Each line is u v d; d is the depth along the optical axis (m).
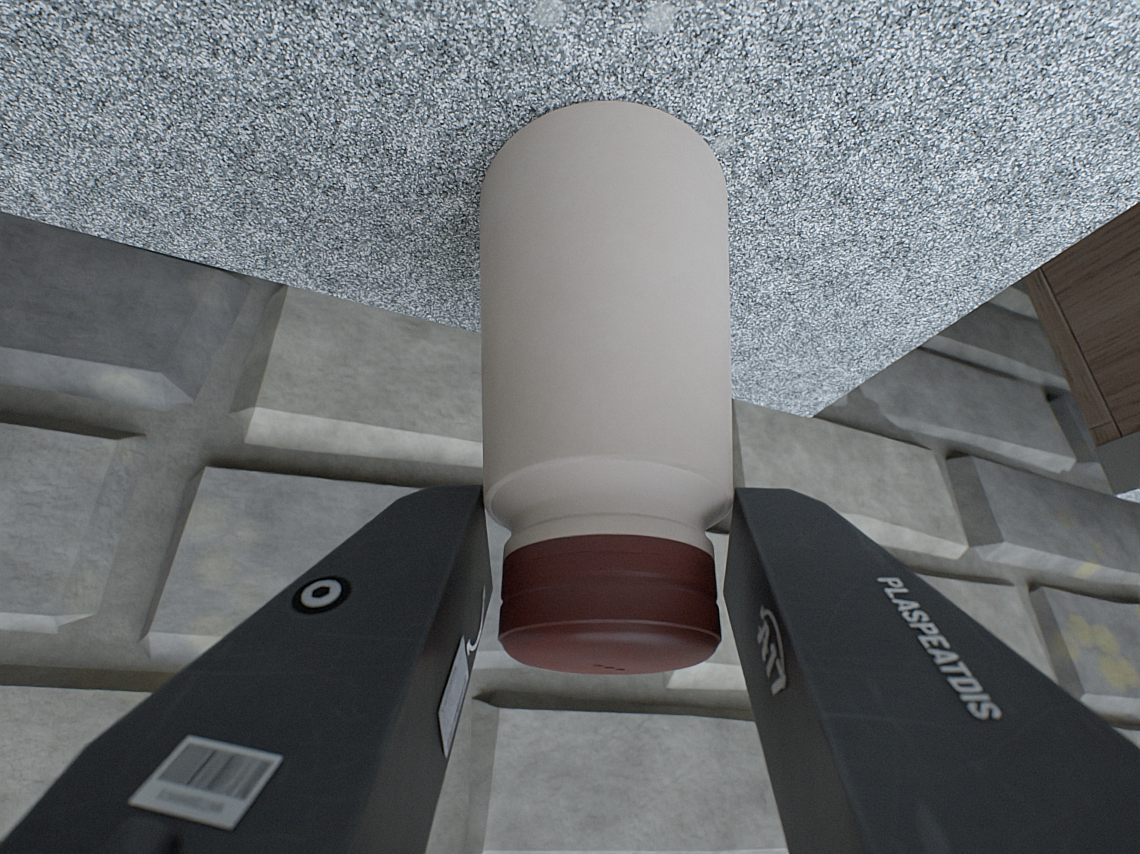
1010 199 0.148
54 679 0.302
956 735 0.064
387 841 0.065
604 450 0.095
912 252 0.164
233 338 0.423
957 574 0.602
